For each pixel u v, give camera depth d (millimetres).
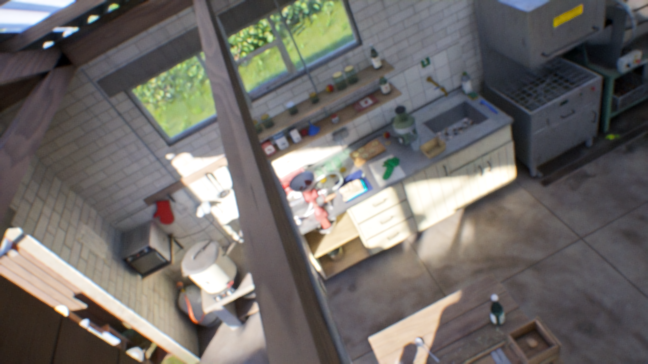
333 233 3969
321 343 617
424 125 3905
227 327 4222
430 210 3917
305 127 3784
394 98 3615
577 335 2973
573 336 2979
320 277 4170
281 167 3964
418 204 3815
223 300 3808
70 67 2829
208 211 3873
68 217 3210
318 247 3916
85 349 164
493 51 3734
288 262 696
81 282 3058
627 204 3524
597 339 2904
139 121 3291
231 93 1251
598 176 3826
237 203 857
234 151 1006
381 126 4038
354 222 3726
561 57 4227
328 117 3761
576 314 3075
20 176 1812
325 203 3665
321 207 3608
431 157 3539
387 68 3465
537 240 3617
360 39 3498
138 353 4065
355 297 3912
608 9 3519
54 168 3298
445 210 3984
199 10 2141
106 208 3656
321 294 806
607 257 3279
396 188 3607
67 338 157
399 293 3769
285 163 3951
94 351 168
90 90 3037
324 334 676
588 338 2931
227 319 4046
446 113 3957
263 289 671
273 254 717
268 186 935
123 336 4428
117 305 3303
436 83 3762
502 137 3666
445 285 3653
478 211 4068
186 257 3725
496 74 3898
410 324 2681
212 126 3513
